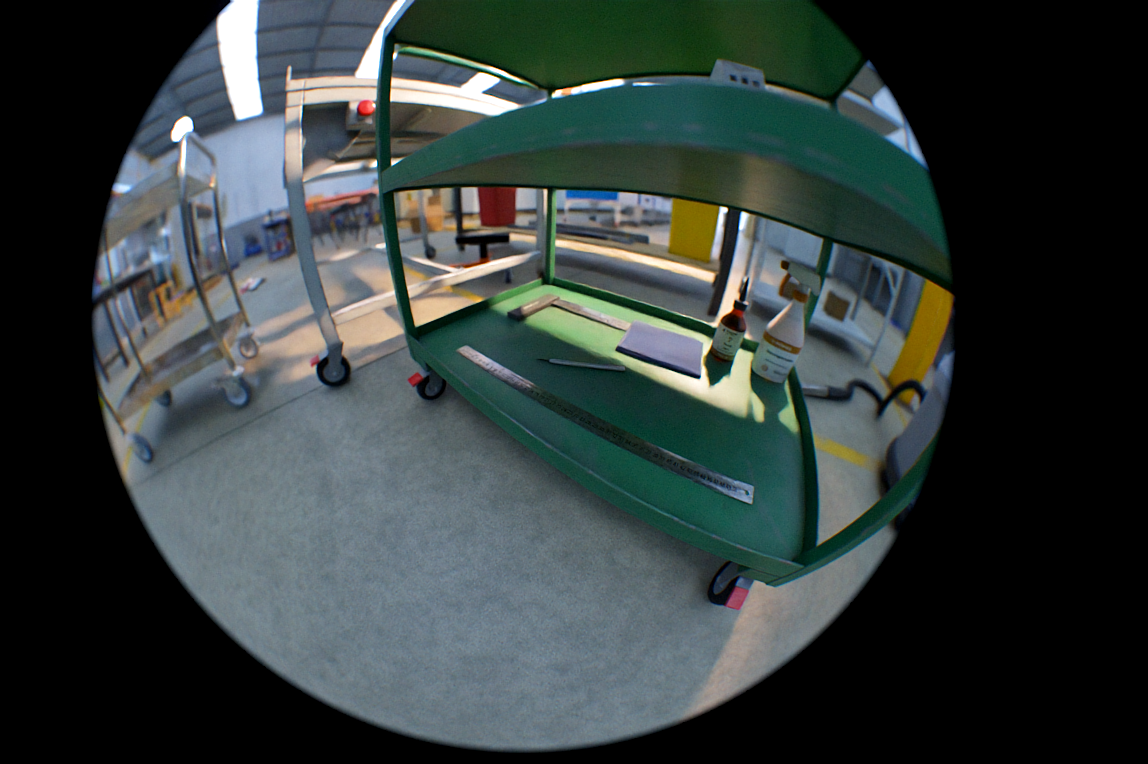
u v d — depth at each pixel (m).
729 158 0.094
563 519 0.300
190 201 1.438
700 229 0.966
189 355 0.313
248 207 5.930
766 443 0.220
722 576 0.138
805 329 0.307
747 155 0.063
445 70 7.139
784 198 0.131
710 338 0.484
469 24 0.214
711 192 0.263
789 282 0.800
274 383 0.513
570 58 0.337
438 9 0.160
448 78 7.257
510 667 0.092
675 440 0.265
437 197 3.524
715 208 0.870
